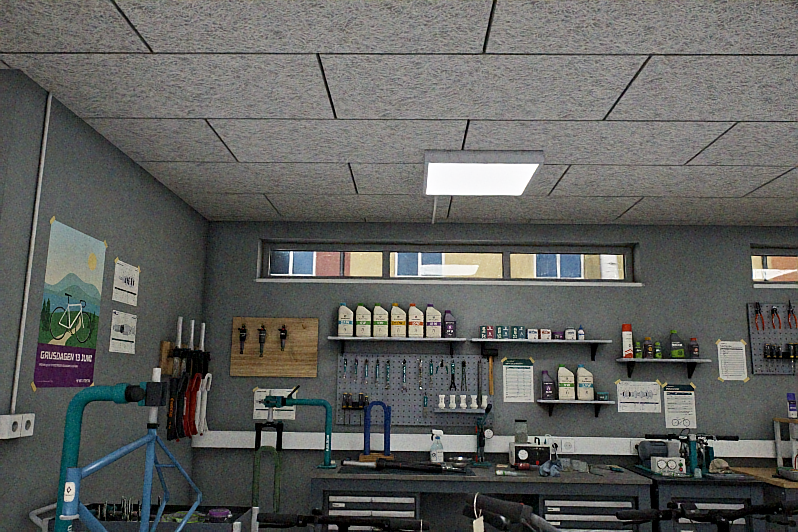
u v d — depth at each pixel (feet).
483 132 10.131
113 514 8.450
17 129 8.251
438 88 8.642
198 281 15.295
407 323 15.464
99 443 10.516
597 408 14.890
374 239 15.864
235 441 14.887
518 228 15.818
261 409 15.177
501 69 8.093
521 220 15.535
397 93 8.810
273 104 9.223
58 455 9.295
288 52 7.755
